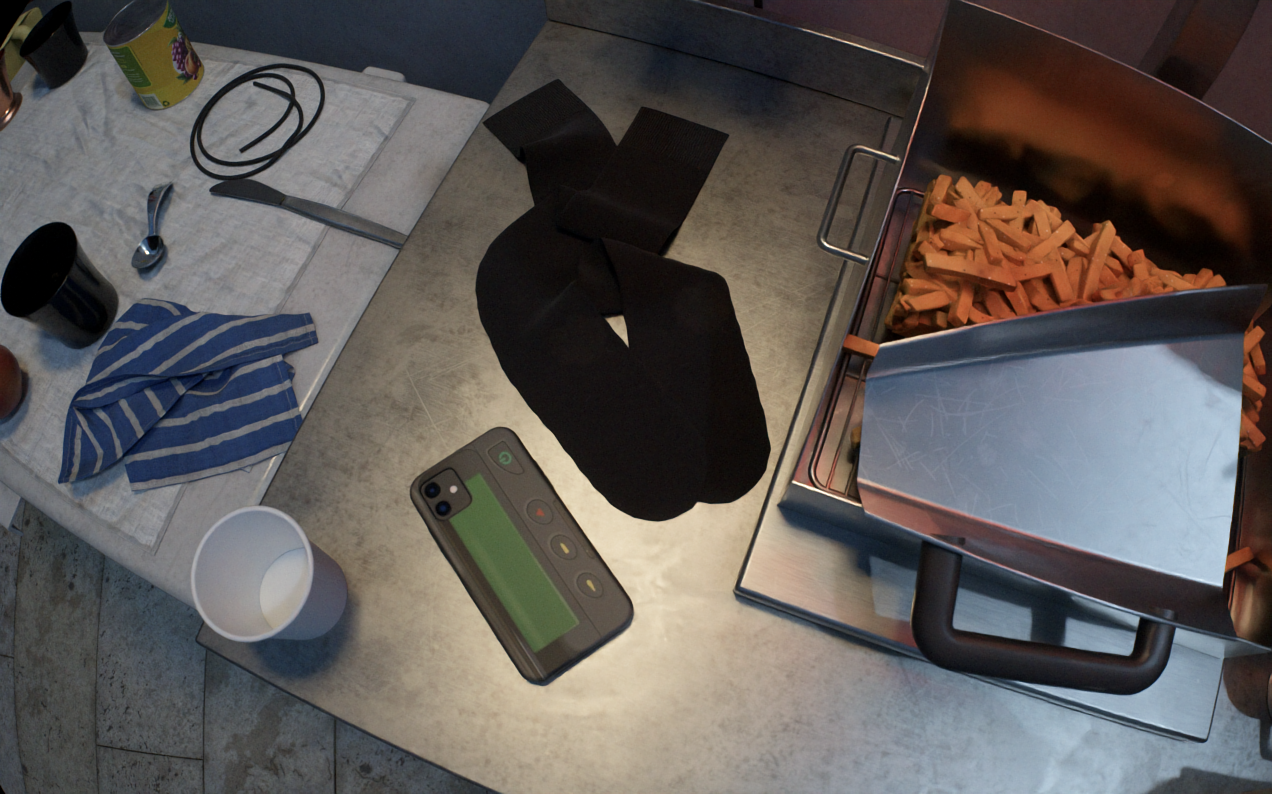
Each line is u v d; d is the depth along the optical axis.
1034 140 0.473
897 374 0.440
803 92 0.626
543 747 0.443
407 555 0.485
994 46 0.427
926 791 0.431
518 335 0.539
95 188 0.650
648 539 0.489
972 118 0.480
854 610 0.451
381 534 0.490
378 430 0.516
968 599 0.452
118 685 1.265
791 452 0.487
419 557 0.485
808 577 0.458
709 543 0.488
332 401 0.524
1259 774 0.418
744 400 0.521
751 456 0.507
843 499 0.414
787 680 0.457
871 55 0.570
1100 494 0.420
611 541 0.489
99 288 0.567
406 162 0.649
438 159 0.650
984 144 0.494
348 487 0.501
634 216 0.557
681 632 0.468
